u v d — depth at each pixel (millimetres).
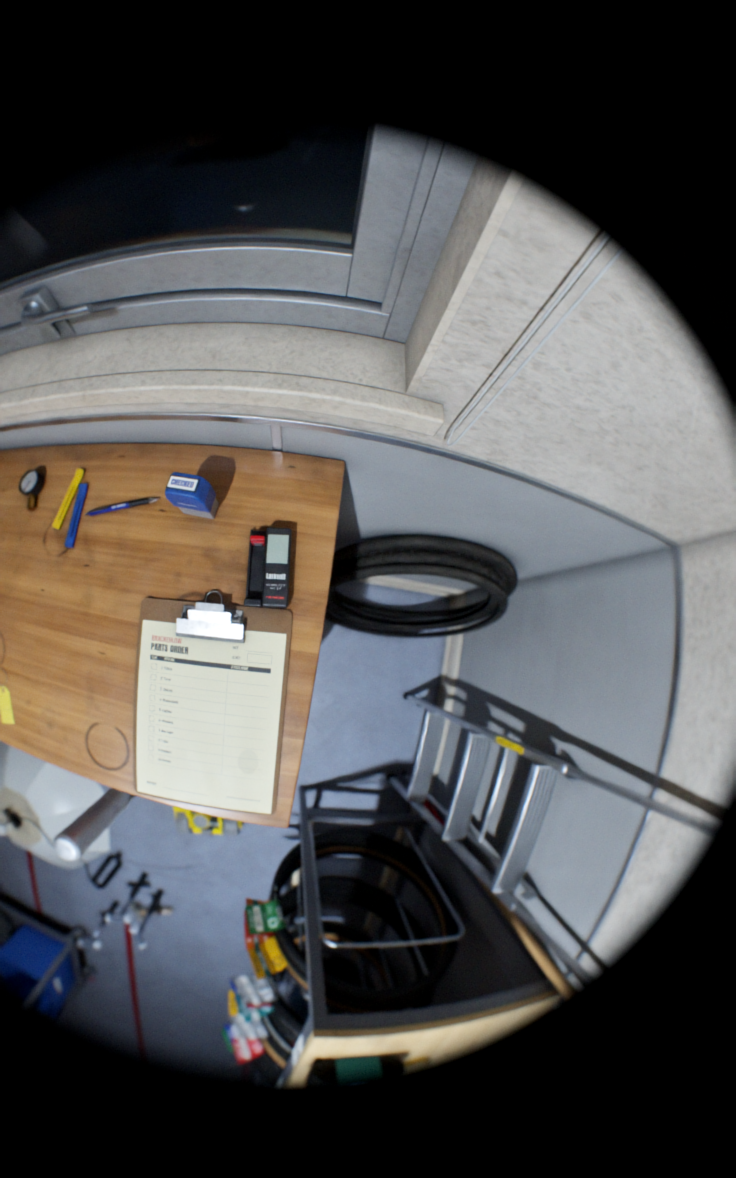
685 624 312
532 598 785
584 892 339
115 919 857
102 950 1115
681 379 112
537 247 90
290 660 395
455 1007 269
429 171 93
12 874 1163
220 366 270
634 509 307
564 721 576
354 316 250
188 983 1095
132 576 407
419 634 1229
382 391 265
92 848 1133
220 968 1114
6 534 417
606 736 443
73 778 1173
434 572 660
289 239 185
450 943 531
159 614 399
